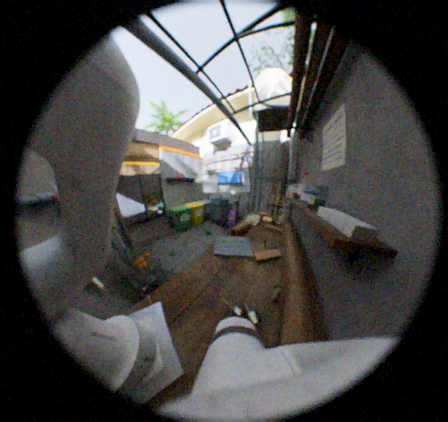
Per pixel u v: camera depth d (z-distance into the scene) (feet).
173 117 16.211
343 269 0.367
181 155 5.979
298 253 0.968
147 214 7.850
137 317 0.255
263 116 2.536
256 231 2.014
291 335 0.202
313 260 0.939
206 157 7.904
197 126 6.419
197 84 1.007
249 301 0.609
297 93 0.515
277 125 2.940
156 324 0.275
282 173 4.982
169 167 5.433
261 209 6.560
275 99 1.687
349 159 0.404
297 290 0.501
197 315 0.458
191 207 6.613
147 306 0.394
